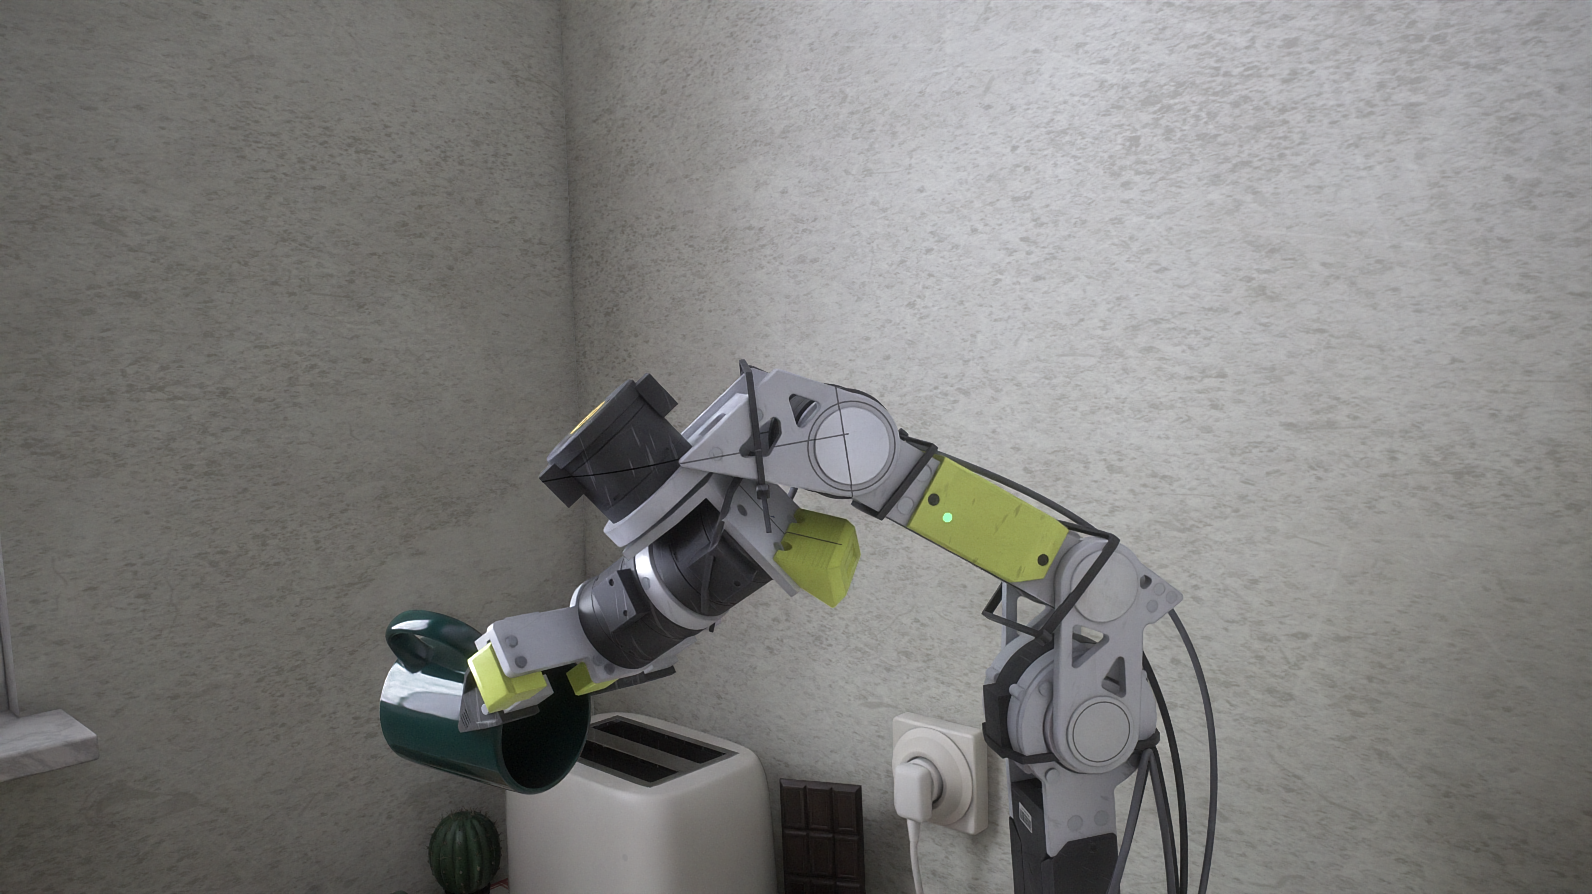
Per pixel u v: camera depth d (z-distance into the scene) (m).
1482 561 0.650
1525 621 0.637
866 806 1.000
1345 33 0.675
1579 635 0.619
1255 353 0.731
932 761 0.904
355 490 1.054
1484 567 0.650
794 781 0.966
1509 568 0.641
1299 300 0.709
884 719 0.976
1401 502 0.678
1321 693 0.721
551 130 1.198
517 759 0.669
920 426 0.922
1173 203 0.760
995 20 0.840
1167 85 0.755
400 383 1.084
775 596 1.054
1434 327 0.657
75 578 0.884
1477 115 0.631
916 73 0.894
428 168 1.096
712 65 1.049
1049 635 0.556
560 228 1.212
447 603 1.130
